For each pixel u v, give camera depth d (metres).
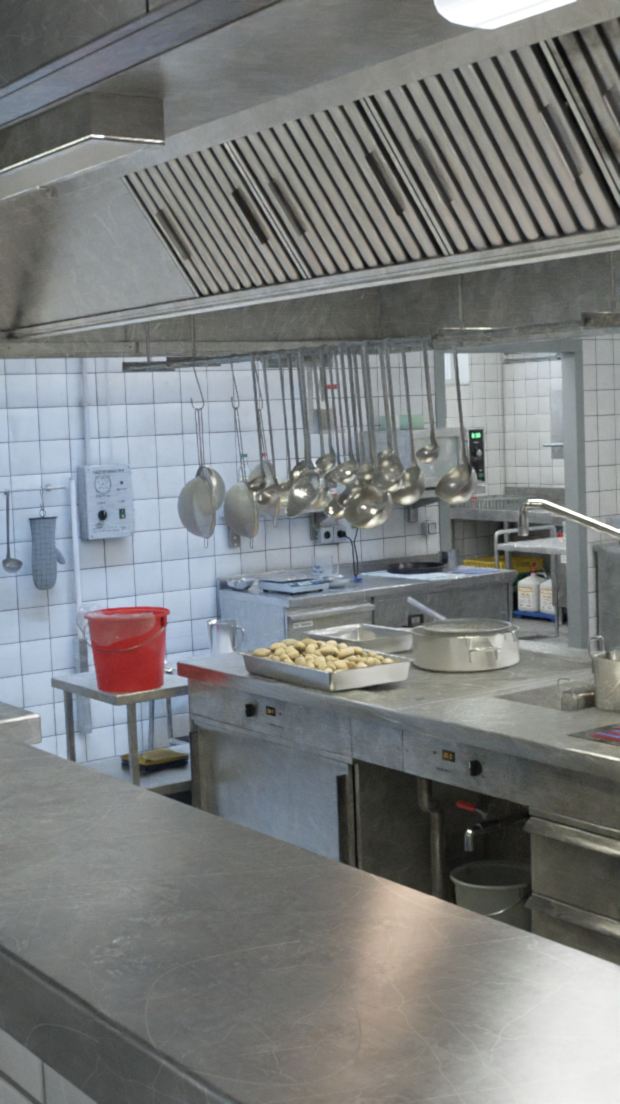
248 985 0.635
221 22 0.823
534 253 2.808
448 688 4.333
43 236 4.160
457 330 3.724
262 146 3.189
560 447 11.507
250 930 0.704
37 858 0.835
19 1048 0.813
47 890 0.776
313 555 7.645
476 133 2.709
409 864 4.354
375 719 4.050
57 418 6.758
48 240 4.156
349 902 0.740
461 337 3.729
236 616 7.169
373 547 7.874
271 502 4.309
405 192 2.979
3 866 0.821
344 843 4.250
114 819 0.912
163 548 7.120
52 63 0.901
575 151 2.573
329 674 4.247
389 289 5.669
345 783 4.241
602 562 8.817
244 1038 0.580
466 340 3.744
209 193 3.462
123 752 7.045
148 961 0.668
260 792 4.660
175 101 3.001
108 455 6.921
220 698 4.769
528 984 0.624
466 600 7.504
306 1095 0.529
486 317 5.238
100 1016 0.610
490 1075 0.539
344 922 0.710
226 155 3.310
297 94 2.965
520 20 2.440
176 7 0.789
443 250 2.999
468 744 3.739
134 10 0.811
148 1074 0.576
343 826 4.244
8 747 1.128
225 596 7.235
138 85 2.842
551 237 2.761
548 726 3.697
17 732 1.925
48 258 4.231
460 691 4.279
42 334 4.622
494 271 5.184
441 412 8.096
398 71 2.722
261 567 7.460
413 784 4.347
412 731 3.922
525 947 0.667
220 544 7.310
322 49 2.617
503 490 13.154
